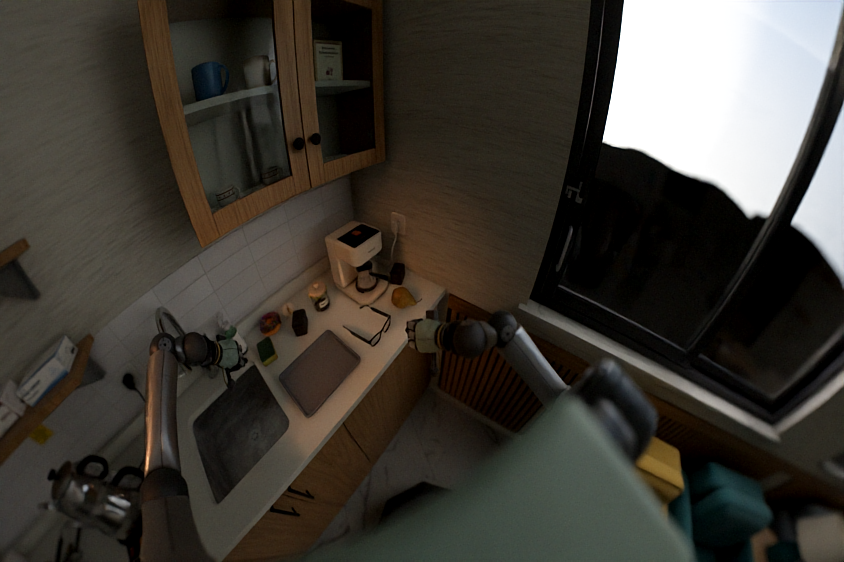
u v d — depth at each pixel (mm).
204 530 248
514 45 421
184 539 92
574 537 67
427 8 471
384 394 883
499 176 649
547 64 401
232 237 626
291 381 634
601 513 72
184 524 112
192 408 479
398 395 1035
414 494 874
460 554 72
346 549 77
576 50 338
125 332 312
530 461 105
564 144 483
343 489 824
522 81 464
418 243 997
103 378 237
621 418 138
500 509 87
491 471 109
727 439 303
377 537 83
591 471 92
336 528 853
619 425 132
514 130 551
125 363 311
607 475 87
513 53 435
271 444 611
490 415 1282
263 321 759
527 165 579
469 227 806
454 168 729
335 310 886
